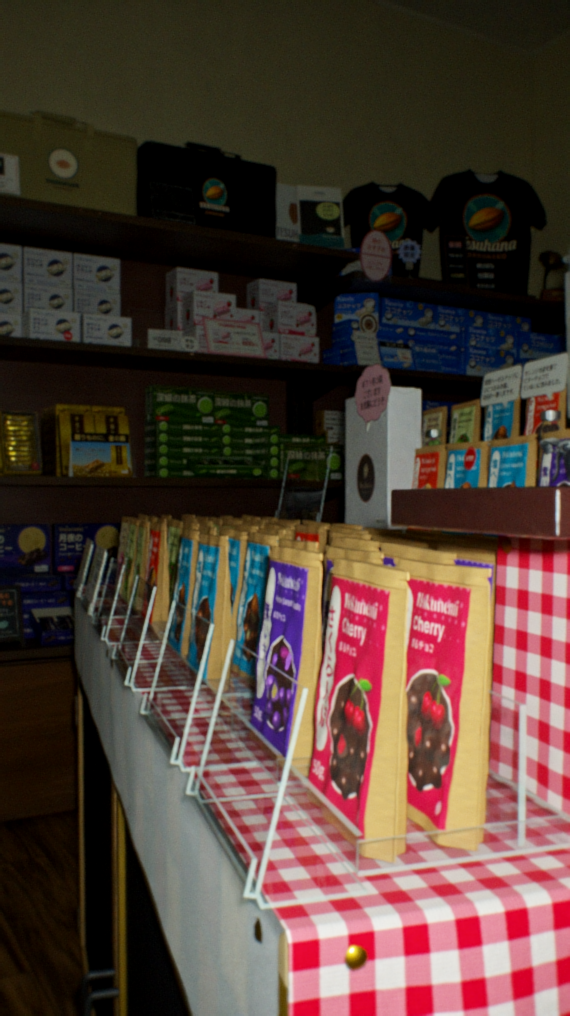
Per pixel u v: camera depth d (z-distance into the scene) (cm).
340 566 43.0
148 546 109.2
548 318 344.6
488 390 136.8
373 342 290.5
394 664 36.5
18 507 264.9
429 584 42.1
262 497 305.9
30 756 228.5
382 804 36.5
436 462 112.0
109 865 103.7
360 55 325.9
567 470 83.5
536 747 43.5
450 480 107.8
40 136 234.8
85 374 274.5
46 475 260.1
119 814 87.7
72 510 273.1
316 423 313.9
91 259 261.6
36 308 242.9
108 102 278.6
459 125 349.7
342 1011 30.9
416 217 316.5
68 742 233.4
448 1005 31.5
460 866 36.2
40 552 262.3
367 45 327.4
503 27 348.2
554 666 42.1
